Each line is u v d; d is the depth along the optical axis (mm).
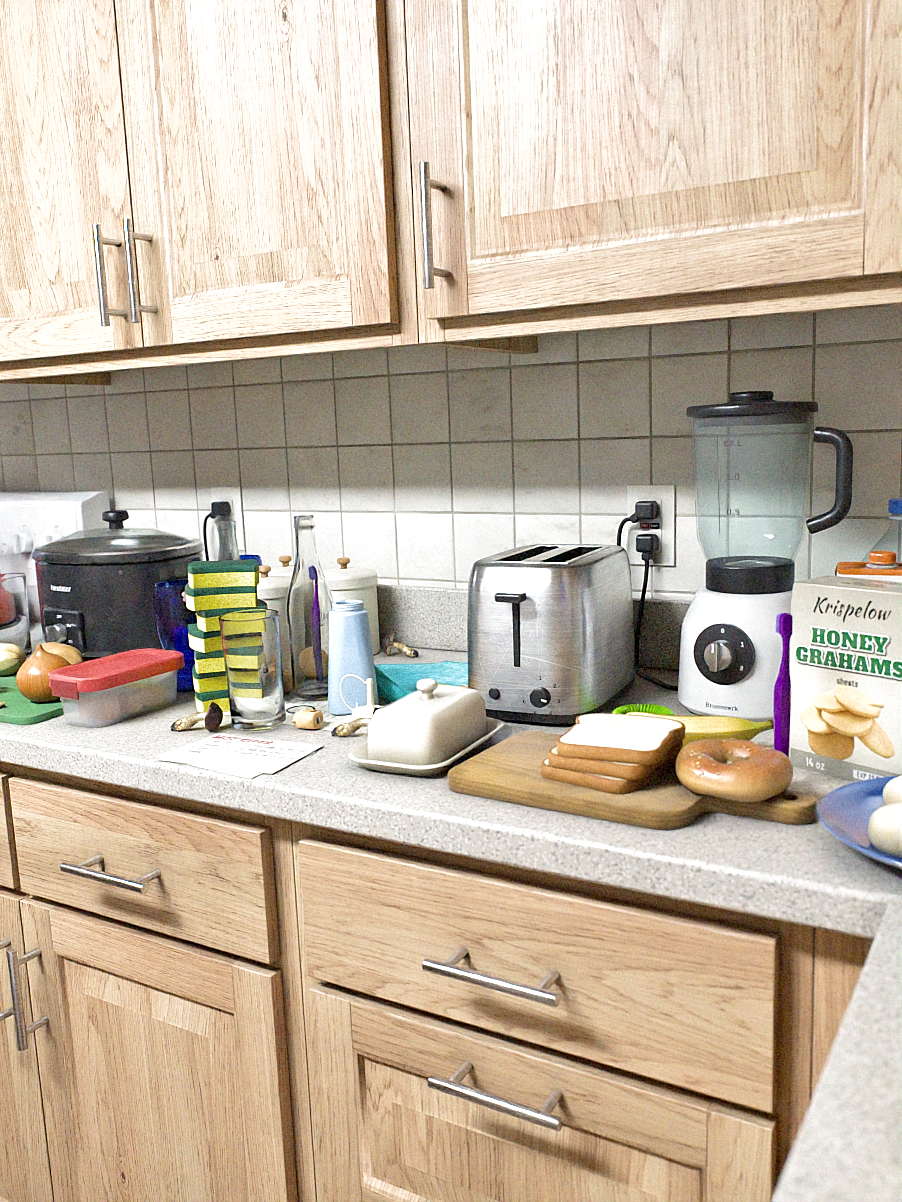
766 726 1114
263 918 1129
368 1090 1103
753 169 1029
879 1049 588
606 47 1083
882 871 814
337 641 1302
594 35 1087
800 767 1058
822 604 1012
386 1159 1101
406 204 1253
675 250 1080
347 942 1073
